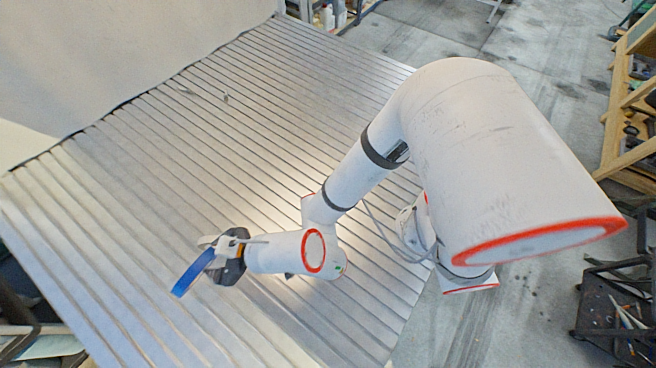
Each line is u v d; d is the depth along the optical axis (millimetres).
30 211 780
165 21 1003
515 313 1398
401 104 288
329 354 609
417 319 1371
